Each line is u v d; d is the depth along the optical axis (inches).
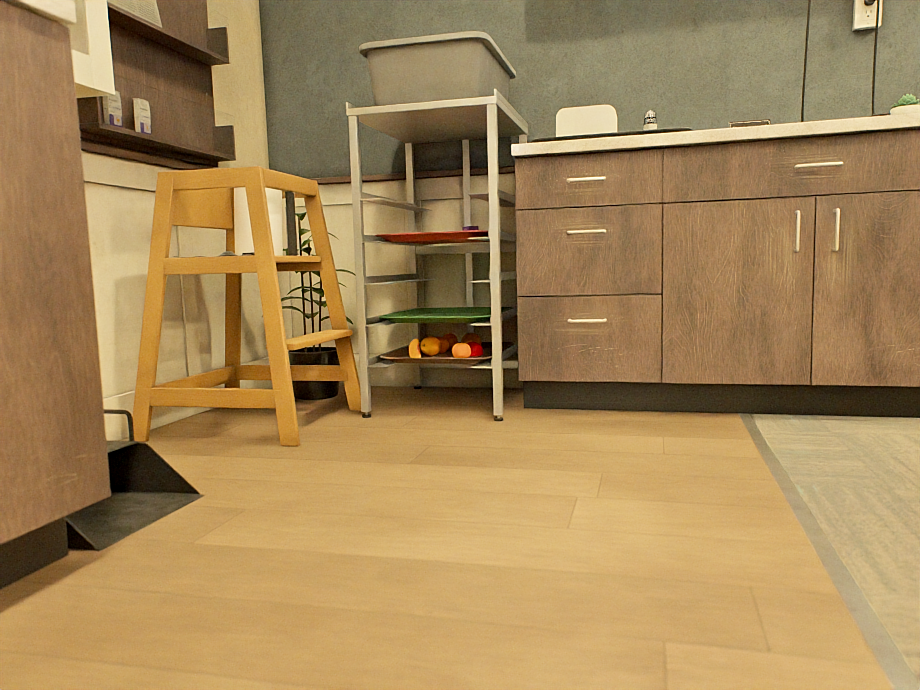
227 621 38.98
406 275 103.32
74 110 44.61
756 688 31.73
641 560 45.23
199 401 78.98
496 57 90.23
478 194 84.12
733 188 80.79
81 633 38.32
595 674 33.01
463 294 108.98
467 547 48.00
